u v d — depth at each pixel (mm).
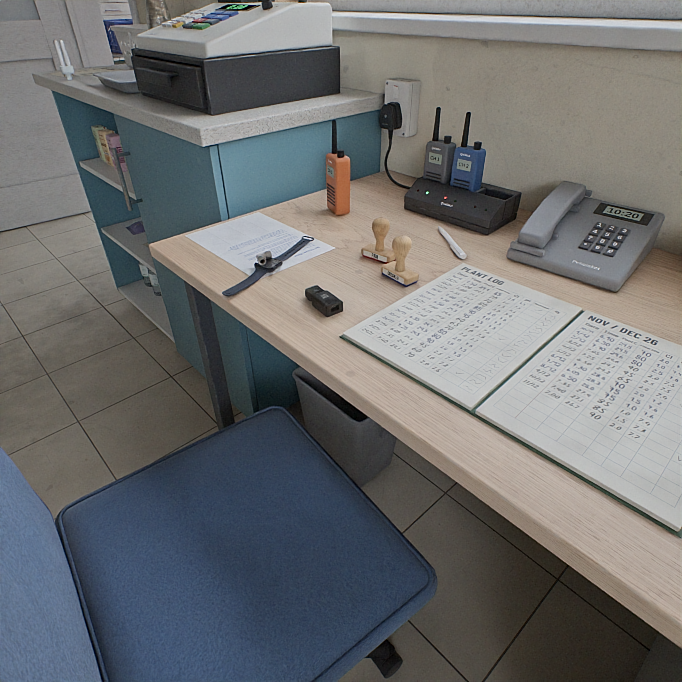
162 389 1691
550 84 905
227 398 1161
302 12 1049
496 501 465
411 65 1108
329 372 608
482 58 980
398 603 657
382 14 1173
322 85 1156
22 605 439
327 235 945
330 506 767
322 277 808
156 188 1244
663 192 841
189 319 1479
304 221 1004
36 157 2759
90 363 1814
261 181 1069
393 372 606
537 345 635
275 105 1089
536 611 1076
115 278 2053
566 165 944
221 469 819
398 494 1329
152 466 852
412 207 1032
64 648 483
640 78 798
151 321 2040
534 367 598
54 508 1306
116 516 760
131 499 782
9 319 2065
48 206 2900
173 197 1187
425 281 793
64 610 538
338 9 1373
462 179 977
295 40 1066
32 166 2768
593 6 925
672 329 674
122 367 1792
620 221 833
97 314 2089
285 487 795
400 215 1024
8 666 359
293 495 784
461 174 974
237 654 597
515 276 803
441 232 935
